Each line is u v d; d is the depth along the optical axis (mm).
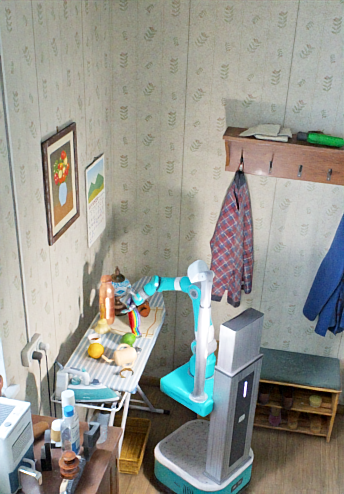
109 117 3266
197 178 3400
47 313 2755
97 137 3113
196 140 3294
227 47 3041
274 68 3062
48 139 2464
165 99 3206
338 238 3326
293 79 3077
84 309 3294
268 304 3744
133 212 3551
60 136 2570
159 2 2978
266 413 3930
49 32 2363
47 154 2460
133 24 3043
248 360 2880
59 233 2715
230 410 2897
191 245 3610
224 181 3389
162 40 3063
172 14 2997
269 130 3106
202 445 3351
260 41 3008
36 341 2585
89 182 3055
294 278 3633
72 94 2690
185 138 3296
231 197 3350
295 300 3706
